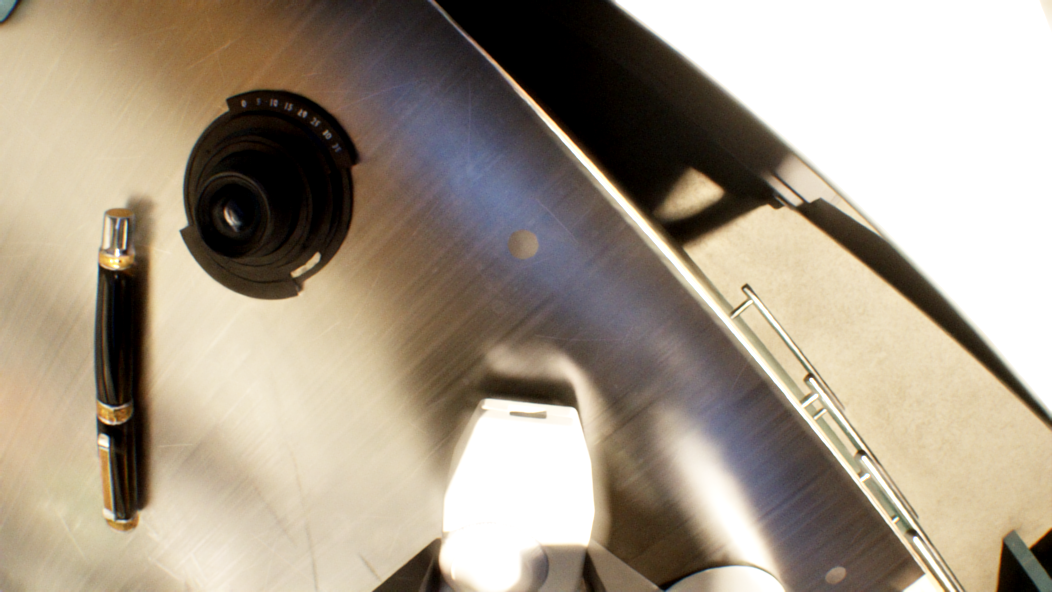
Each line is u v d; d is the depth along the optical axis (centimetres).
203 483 26.4
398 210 22.5
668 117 108.2
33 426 25.9
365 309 23.6
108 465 24.0
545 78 106.5
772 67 25.8
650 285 23.2
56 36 20.1
